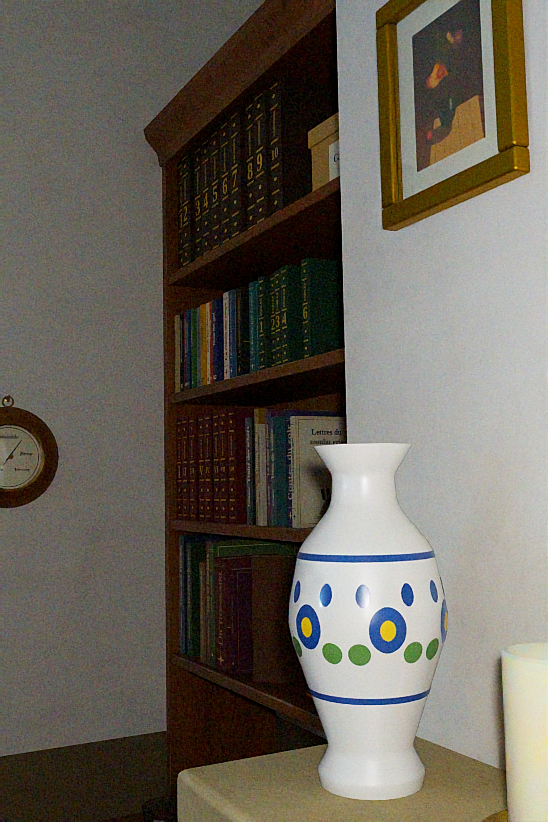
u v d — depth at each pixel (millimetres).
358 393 972
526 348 748
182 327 1981
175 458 1988
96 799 1866
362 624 672
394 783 684
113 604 1918
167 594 1960
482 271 799
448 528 832
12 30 1921
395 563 685
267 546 1854
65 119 1960
